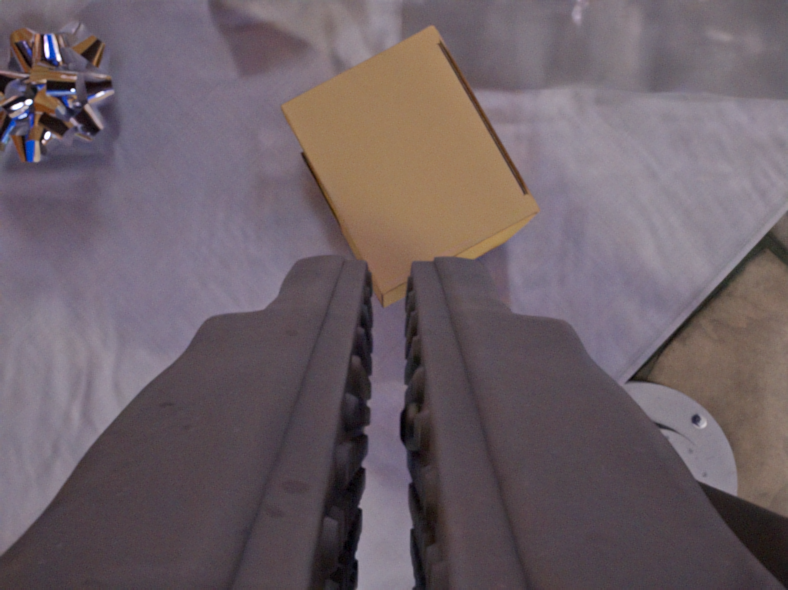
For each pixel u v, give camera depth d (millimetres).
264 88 443
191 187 436
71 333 426
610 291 431
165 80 443
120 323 427
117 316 428
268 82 443
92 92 420
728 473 1154
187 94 442
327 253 432
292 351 54
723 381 1215
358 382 59
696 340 1222
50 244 432
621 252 434
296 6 448
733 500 848
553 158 439
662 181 438
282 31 446
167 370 51
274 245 433
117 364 425
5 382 423
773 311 1228
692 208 437
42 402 422
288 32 446
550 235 434
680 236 435
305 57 445
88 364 425
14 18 446
